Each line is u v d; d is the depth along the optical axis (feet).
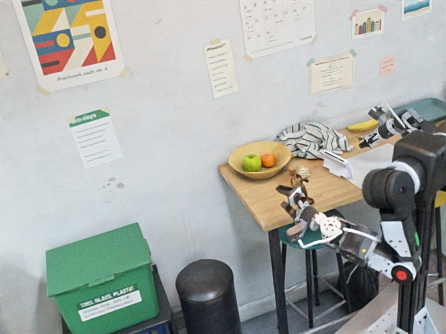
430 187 4.093
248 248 7.467
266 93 6.401
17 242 6.167
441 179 4.173
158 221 6.720
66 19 5.218
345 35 6.407
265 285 7.931
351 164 6.160
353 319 5.814
